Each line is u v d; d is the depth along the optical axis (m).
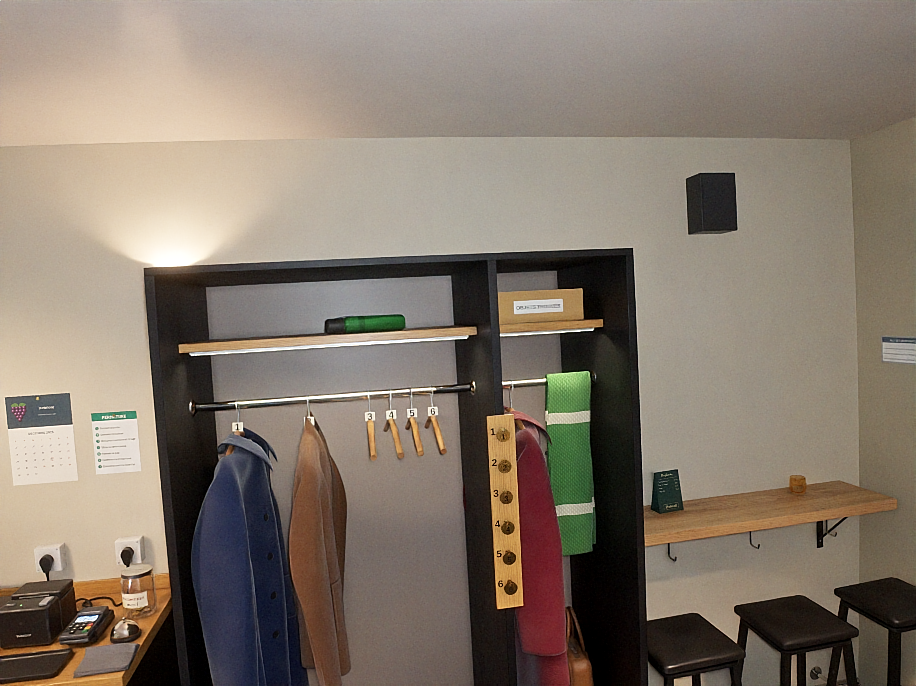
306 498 1.640
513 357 2.322
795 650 1.956
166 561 2.143
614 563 1.968
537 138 2.320
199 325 1.998
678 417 2.461
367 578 2.256
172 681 1.993
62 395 2.063
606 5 1.311
